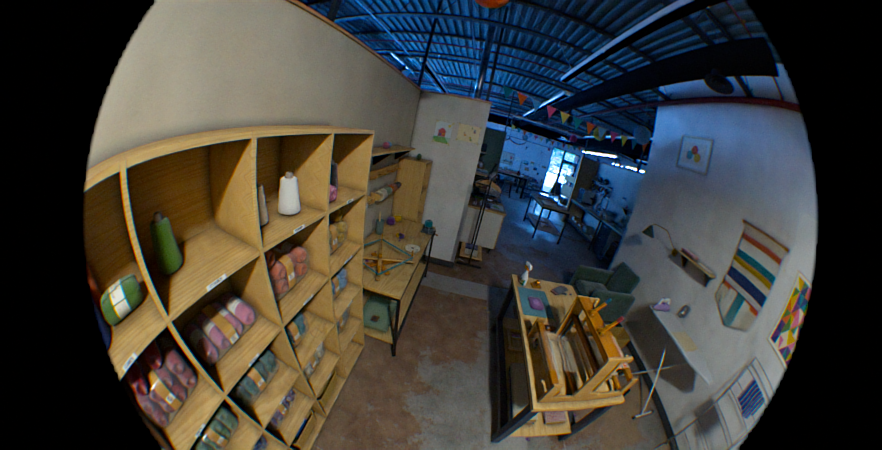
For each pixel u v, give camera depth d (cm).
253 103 59.1
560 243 545.3
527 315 161.9
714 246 122.3
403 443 105.4
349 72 115.9
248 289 61.5
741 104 64.3
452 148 290.2
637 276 238.8
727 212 107.3
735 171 93.9
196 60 24.3
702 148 145.0
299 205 80.8
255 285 59.4
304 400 85.6
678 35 98.0
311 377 102.2
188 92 27.4
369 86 146.3
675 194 197.7
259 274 56.7
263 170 76.4
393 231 249.0
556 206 540.0
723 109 96.9
